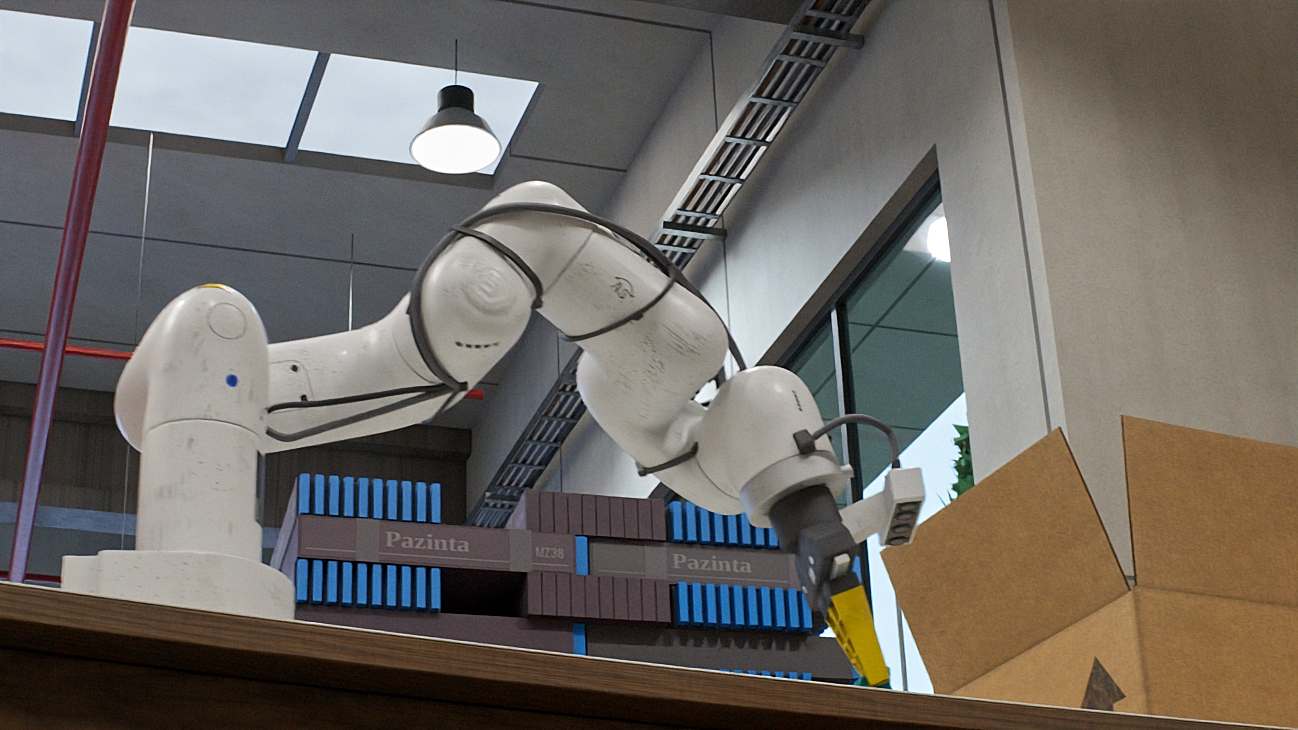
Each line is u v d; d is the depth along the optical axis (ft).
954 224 23.810
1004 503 6.831
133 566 4.297
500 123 35.291
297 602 9.024
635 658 9.349
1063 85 22.830
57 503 41.437
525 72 33.435
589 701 4.105
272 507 42.854
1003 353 22.354
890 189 25.596
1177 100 23.288
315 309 39.977
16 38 32.466
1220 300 22.237
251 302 39.633
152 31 32.526
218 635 3.782
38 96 33.906
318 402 5.015
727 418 5.290
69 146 34.657
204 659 3.822
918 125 25.006
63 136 34.392
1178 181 22.769
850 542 5.051
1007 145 22.751
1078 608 6.613
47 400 35.416
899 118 25.552
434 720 4.037
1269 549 6.698
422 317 5.029
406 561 9.184
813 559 5.099
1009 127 22.746
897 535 5.329
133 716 3.785
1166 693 6.290
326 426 5.053
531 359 40.784
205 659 3.822
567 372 34.995
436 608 9.141
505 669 3.998
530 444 40.195
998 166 22.907
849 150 26.937
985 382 22.682
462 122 31.174
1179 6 23.946
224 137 35.270
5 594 3.640
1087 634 6.567
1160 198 22.578
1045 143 22.388
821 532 5.091
